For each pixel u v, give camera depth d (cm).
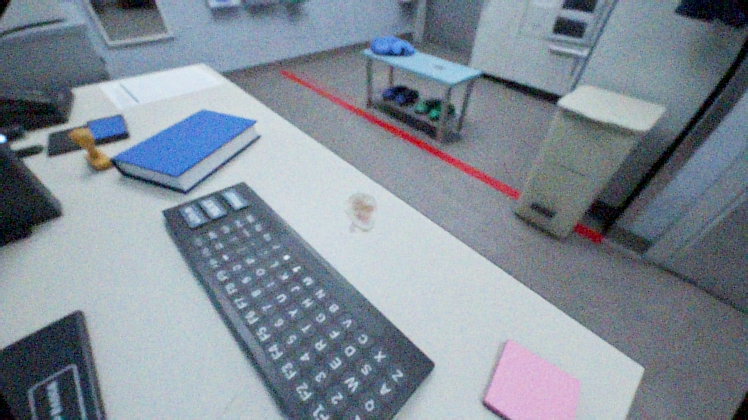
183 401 29.5
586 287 126.2
